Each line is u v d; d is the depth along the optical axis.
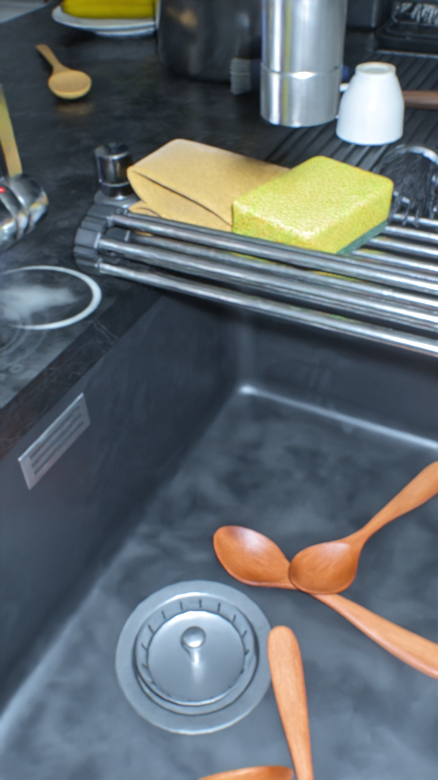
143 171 0.494
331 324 0.401
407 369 0.593
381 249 0.535
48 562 0.472
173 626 0.516
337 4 0.198
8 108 0.750
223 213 0.484
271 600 0.518
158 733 0.449
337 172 0.487
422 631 0.494
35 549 0.453
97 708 0.463
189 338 0.580
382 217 0.484
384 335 0.390
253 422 0.662
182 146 0.523
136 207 0.514
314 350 0.628
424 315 0.374
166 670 0.491
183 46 0.776
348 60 0.827
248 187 0.496
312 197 0.460
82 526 0.501
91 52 0.898
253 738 0.444
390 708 0.454
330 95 0.213
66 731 0.452
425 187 0.493
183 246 0.466
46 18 1.045
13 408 0.392
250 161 0.510
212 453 0.633
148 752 0.440
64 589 0.501
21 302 0.461
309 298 0.421
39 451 0.427
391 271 0.390
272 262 0.444
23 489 0.424
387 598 0.515
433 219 0.507
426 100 0.658
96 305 0.455
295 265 0.444
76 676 0.479
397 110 0.608
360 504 0.582
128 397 0.512
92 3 0.967
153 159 0.506
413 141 0.631
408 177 0.515
